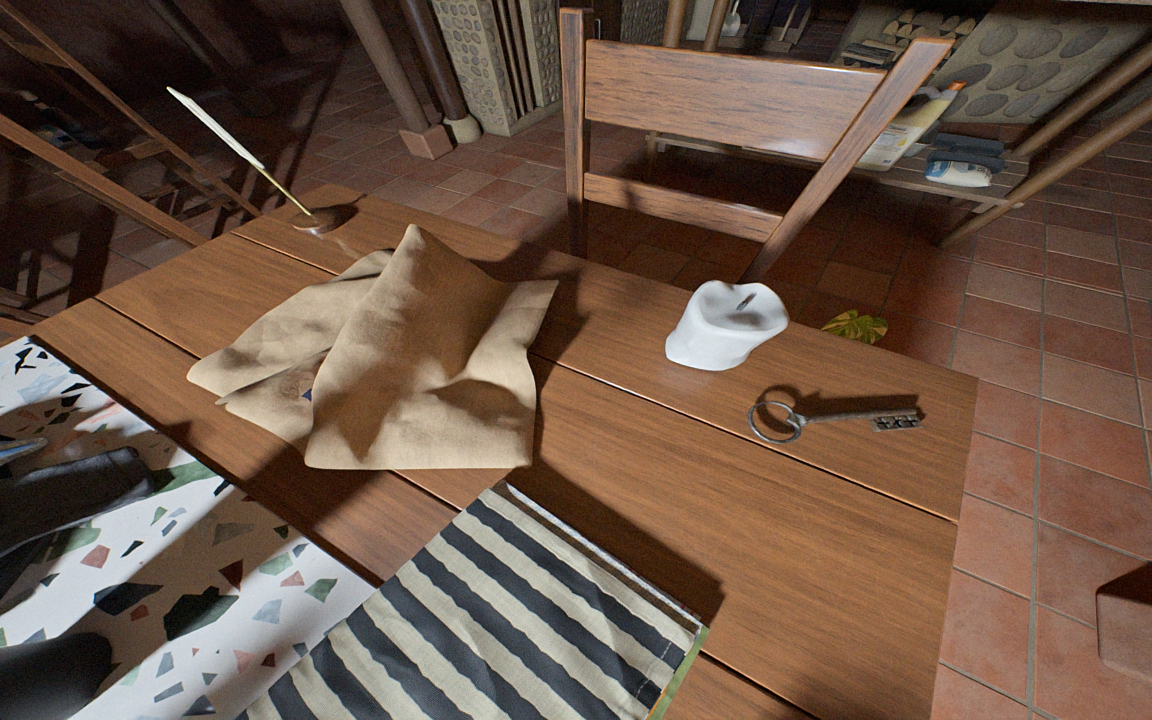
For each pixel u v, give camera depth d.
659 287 0.313
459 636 0.166
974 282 1.267
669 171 1.774
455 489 0.217
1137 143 1.795
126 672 0.170
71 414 0.254
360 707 0.152
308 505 0.214
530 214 1.593
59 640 0.166
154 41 2.504
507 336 0.258
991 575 0.763
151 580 0.192
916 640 0.170
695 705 0.159
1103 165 1.688
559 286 0.318
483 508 0.197
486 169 1.839
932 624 0.173
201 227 1.612
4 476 0.228
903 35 1.983
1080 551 0.784
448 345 0.256
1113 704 0.645
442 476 0.222
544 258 0.341
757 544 0.195
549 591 0.175
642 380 0.258
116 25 2.349
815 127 0.336
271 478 0.225
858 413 0.228
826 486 0.212
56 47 0.950
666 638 0.163
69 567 0.197
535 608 0.171
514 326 0.264
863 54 1.972
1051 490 0.859
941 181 1.197
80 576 0.194
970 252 1.360
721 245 1.429
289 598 0.185
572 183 0.524
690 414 0.242
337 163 1.925
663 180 1.726
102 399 0.260
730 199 1.616
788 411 0.234
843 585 0.183
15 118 2.254
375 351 0.217
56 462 0.233
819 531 0.198
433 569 0.182
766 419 0.238
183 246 1.532
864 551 0.192
